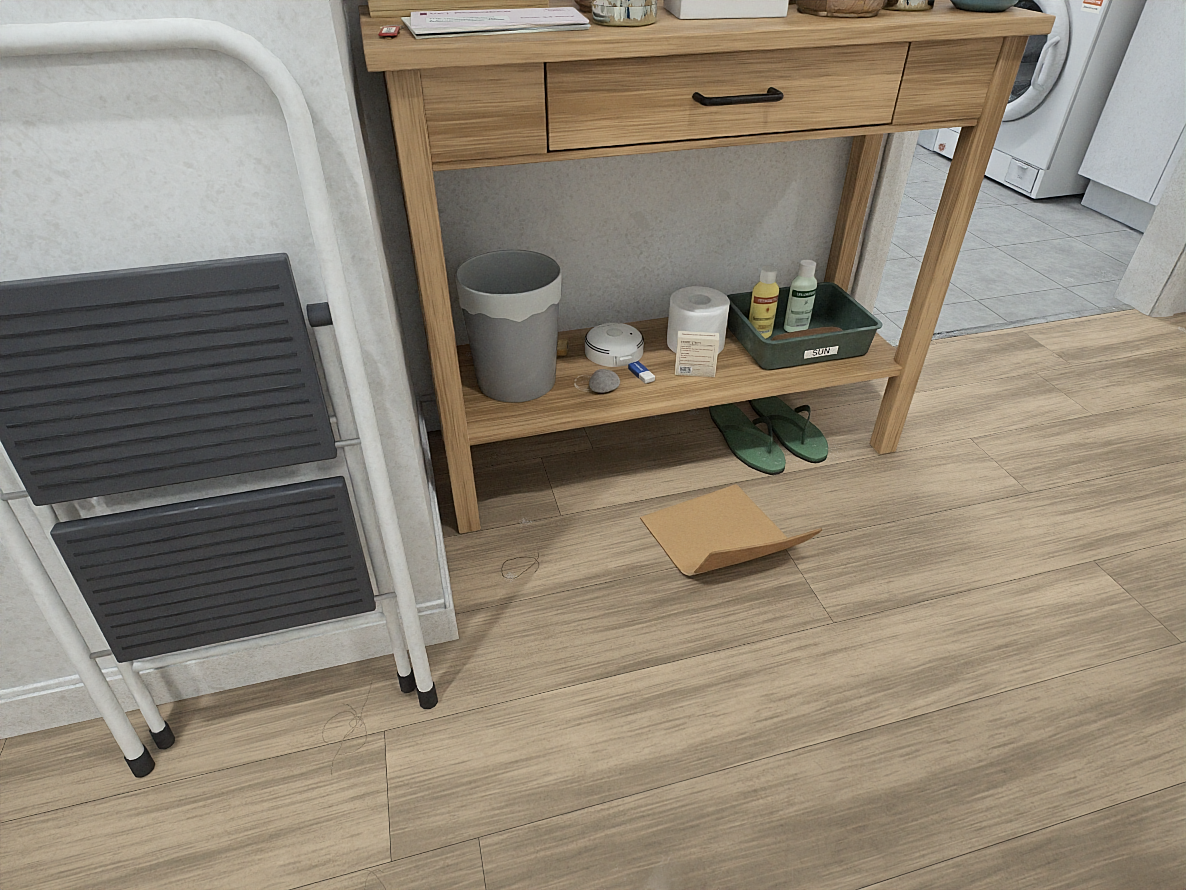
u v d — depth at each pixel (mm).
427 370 1514
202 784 981
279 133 685
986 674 1116
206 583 864
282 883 886
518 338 1226
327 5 636
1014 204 2668
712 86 990
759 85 1007
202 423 769
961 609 1214
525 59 890
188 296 703
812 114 1052
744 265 1568
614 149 1009
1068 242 2399
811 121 1058
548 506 1407
